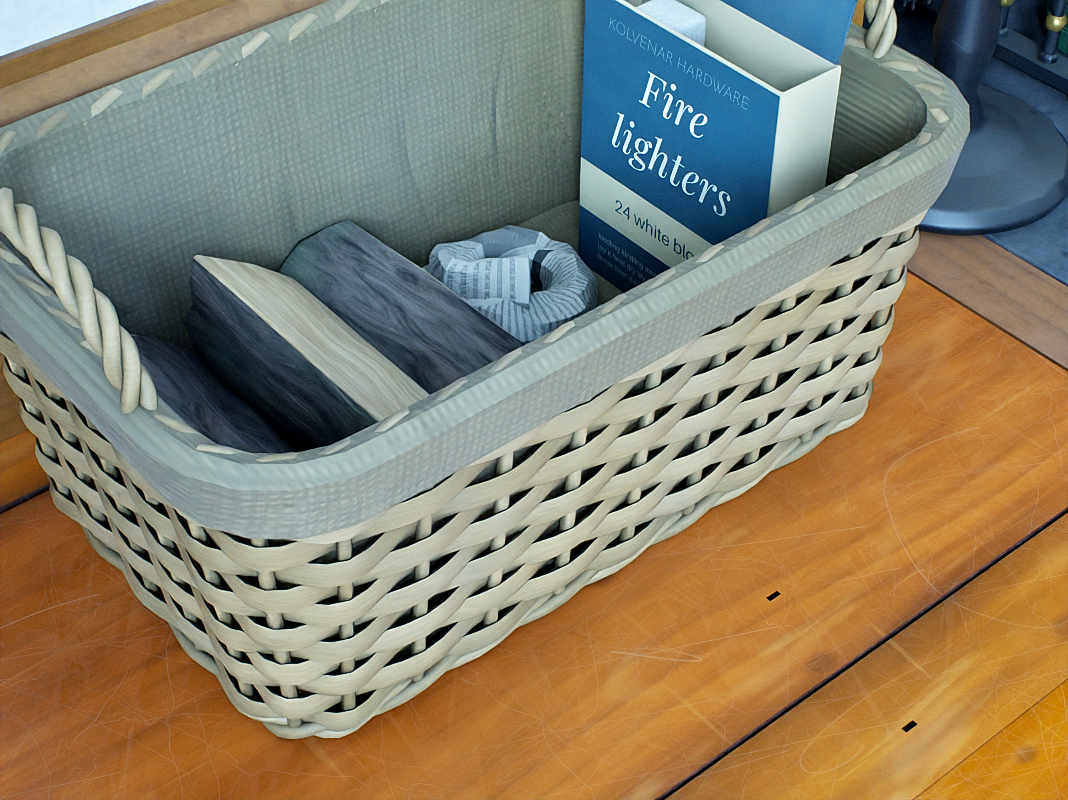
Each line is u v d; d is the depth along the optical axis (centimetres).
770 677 70.2
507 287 81.2
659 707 69.1
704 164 77.4
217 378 76.7
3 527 76.0
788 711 69.0
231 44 75.0
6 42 72.0
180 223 76.5
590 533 70.4
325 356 71.3
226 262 75.3
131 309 76.8
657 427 68.6
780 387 73.6
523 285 81.1
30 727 68.2
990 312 87.0
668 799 66.0
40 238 57.6
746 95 73.3
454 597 66.8
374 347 76.3
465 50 82.4
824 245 67.5
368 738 67.9
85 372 59.8
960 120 71.2
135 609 72.6
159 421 57.8
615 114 80.8
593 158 83.6
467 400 58.8
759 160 74.4
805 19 74.0
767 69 76.7
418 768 66.9
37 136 70.4
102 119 71.8
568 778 66.6
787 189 75.4
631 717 68.8
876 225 69.4
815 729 68.4
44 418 70.8
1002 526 76.4
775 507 77.1
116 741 67.8
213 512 57.6
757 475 76.9
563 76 87.0
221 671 68.6
